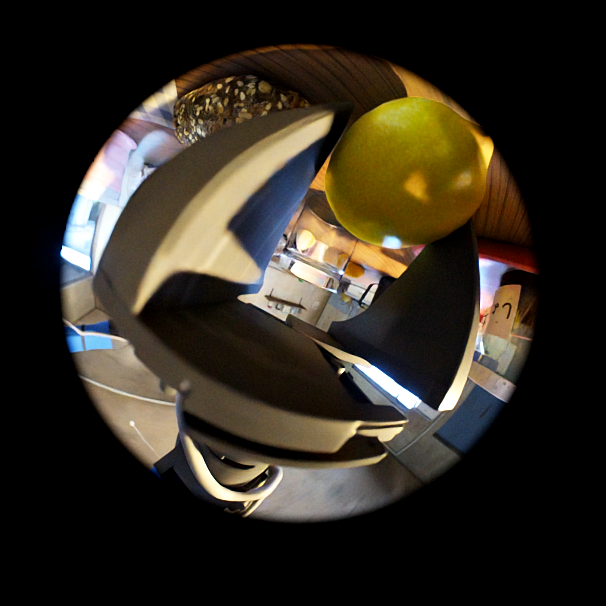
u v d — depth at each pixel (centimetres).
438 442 48.5
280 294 231.7
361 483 44.7
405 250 14.1
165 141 6.4
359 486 41.4
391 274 26.7
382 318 6.1
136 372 69.6
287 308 233.7
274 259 164.8
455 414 57.6
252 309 5.6
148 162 10.5
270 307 219.0
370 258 24.4
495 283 5.5
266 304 224.2
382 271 28.4
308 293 261.0
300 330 6.8
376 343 5.6
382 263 23.4
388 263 21.7
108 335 12.6
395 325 5.1
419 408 84.9
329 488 42.1
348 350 7.5
